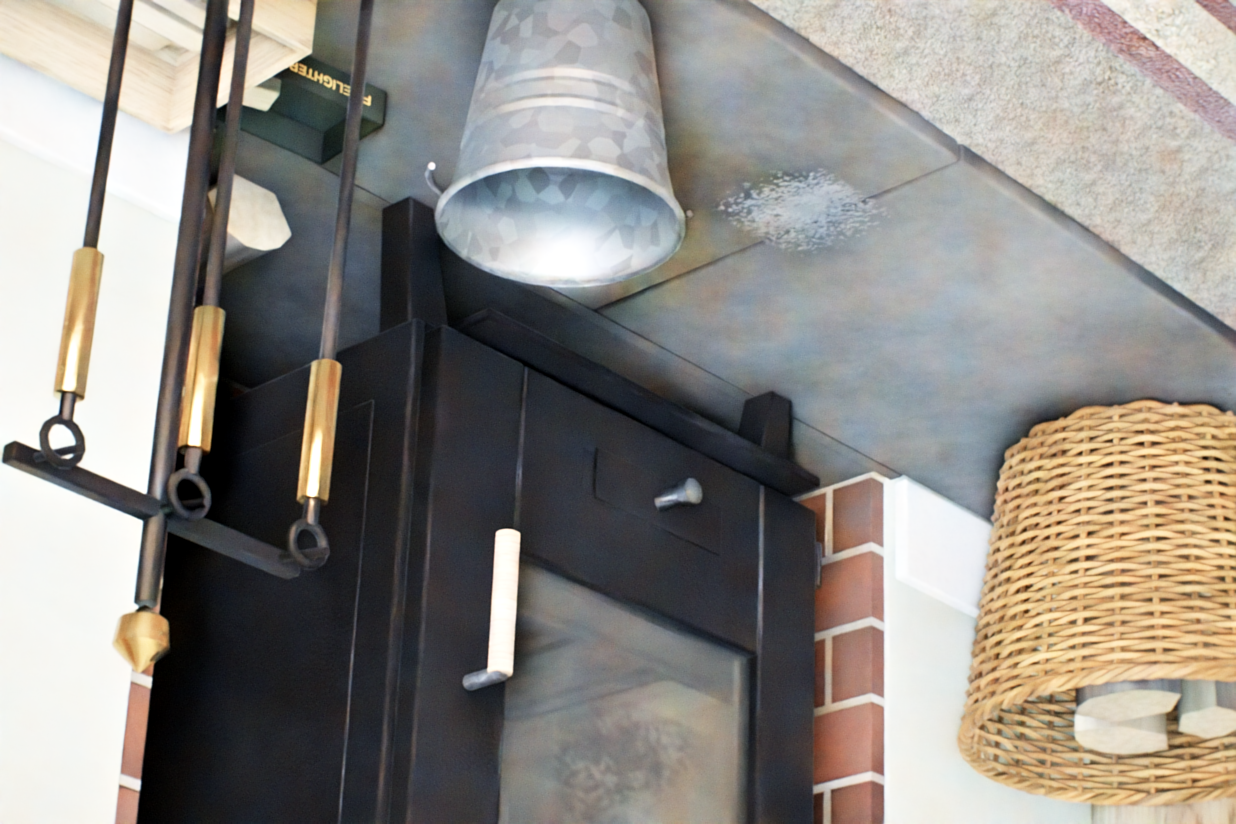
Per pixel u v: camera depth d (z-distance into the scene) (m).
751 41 1.972
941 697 2.595
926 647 2.599
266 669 2.108
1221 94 2.030
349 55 2.010
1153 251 2.257
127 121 2.018
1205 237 2.232
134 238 2.011
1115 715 2.445
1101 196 2.182
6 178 1.937
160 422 1.520
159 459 1.510
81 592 1.884
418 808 1.954
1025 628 2.396
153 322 2.002
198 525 1.515
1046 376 2.424
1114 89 2.042
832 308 2.328
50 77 1.974
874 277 2.277
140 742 1.890
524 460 2.140
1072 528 2.418
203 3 1.897
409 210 2.184
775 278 2.285
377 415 2.124
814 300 2.317
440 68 2.021
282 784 2.045
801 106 2.047
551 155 1.816
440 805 1.971
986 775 2.545
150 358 1.990
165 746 2.166
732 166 2.128
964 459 2.583
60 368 1.443
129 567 1.921
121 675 1.889
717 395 2.485
